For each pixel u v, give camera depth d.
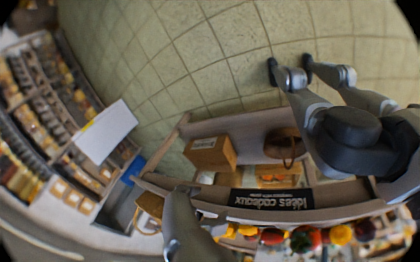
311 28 0.262
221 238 0.432
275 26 0.349
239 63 0.588
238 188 0.297
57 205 0.576
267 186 1.029
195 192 0.217
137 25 0.504
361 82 0.251
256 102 0.738
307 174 0.537
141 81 0.914
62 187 0.676
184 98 0.923
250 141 0.710
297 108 0.217
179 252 0.056
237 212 0.208
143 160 2.639
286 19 0.295
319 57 0.345
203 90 0.814
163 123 1.269
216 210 0.232
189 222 0.100
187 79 0.784
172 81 0.832
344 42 0.196
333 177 0.096
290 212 0.152
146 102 1.107
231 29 0.447
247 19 0.376
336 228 0.130
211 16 0.413
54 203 0.543
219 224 0.123
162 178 0.473
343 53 0.239
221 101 0.834
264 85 0.629
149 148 1.978
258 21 0.364
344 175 0.076
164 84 0.874
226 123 0.674
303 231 0.131
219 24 0.442
